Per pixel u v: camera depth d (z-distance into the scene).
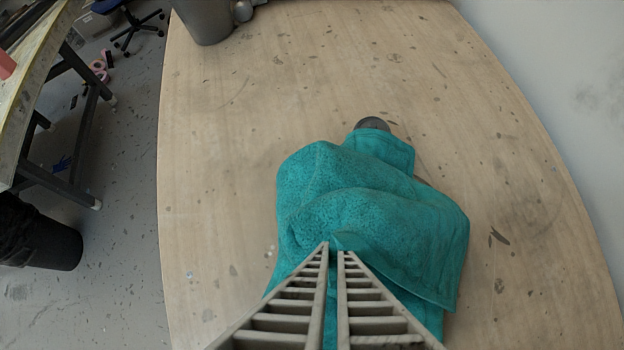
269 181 0.257
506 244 0.217
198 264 0.232
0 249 0.771
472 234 0.224
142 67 1.865
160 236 0.244
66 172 1.557
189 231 0.244
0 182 0.630
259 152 0.269
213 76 0.316
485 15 0.343
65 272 1.283
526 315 0.192
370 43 0.318
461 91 0.283
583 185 0.258
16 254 0.869
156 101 1.700
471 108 0.273
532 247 0.213
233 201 0.252
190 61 0.332
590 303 0.185
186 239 0.241
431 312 0.170
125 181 1.481
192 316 0.214
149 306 1.199
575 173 0.268
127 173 1.501
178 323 0.212
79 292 1.235
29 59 0.798
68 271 1.280
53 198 1.487
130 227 1.367
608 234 0.227
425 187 0.213
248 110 0.290
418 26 0.328
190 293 0.222
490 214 0.229
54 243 1.110
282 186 0.213
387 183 0.201
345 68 0.304
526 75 0.309
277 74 0.307
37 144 1.708
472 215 0.230
